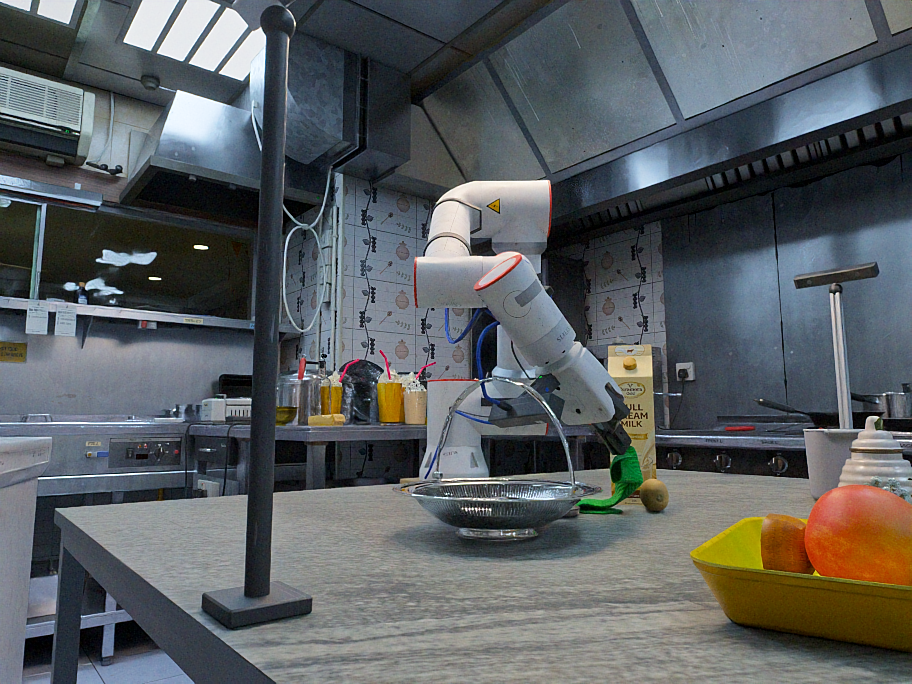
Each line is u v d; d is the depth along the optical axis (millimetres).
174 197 3466
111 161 3315
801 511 973
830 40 2130
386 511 980
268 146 501
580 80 2757
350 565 613
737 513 953
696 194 3190
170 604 495
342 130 2909
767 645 393
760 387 2957
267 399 477
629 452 960
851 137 2632
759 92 2358
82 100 3045
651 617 449
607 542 727
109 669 2430
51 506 3005
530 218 1293
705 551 474
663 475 1620
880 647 386
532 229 1297
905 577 439
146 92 3351
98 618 2454
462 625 432
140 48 2947
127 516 933
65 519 927
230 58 3029
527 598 498
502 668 357
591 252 3816
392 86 3106
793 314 2865
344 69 2946
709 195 3073
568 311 3655
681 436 2223
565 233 3859
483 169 3407
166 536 770
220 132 3056
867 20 2038
